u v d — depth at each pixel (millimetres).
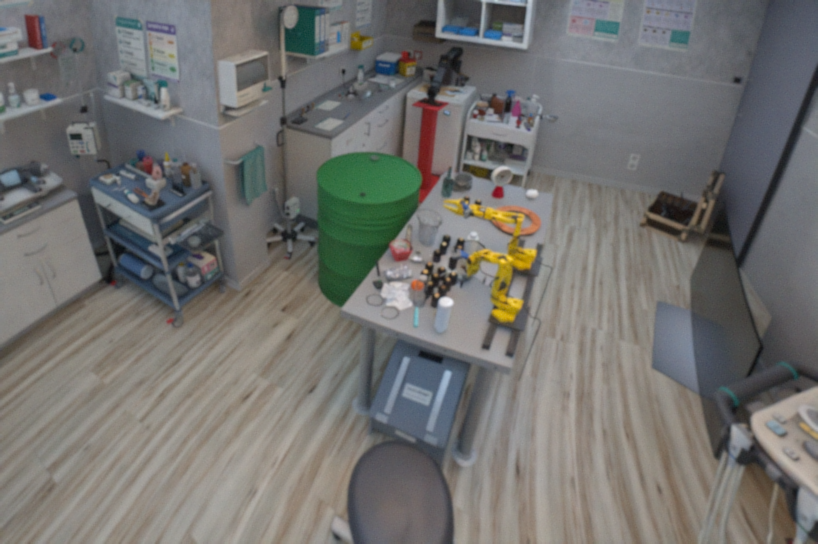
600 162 3901
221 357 2069
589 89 3807
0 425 1673
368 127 3540
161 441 1622
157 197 2132
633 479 1565
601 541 1413
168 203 2159
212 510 1428
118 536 1382
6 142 2193
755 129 2820
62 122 2523
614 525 1449
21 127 2270
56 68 2448
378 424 1656
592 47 3716
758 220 2568
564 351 2130
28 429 1656
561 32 3813
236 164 2425
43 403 1744
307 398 1868
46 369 1887
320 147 3070
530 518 1442
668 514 1493
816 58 2256
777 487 1294
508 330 1438
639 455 1636
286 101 3208
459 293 1643
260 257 2761
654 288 2556
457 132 3917
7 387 1806
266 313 2424
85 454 1575
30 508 1455
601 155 3883
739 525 1502
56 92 2467
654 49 3466
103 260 2710
